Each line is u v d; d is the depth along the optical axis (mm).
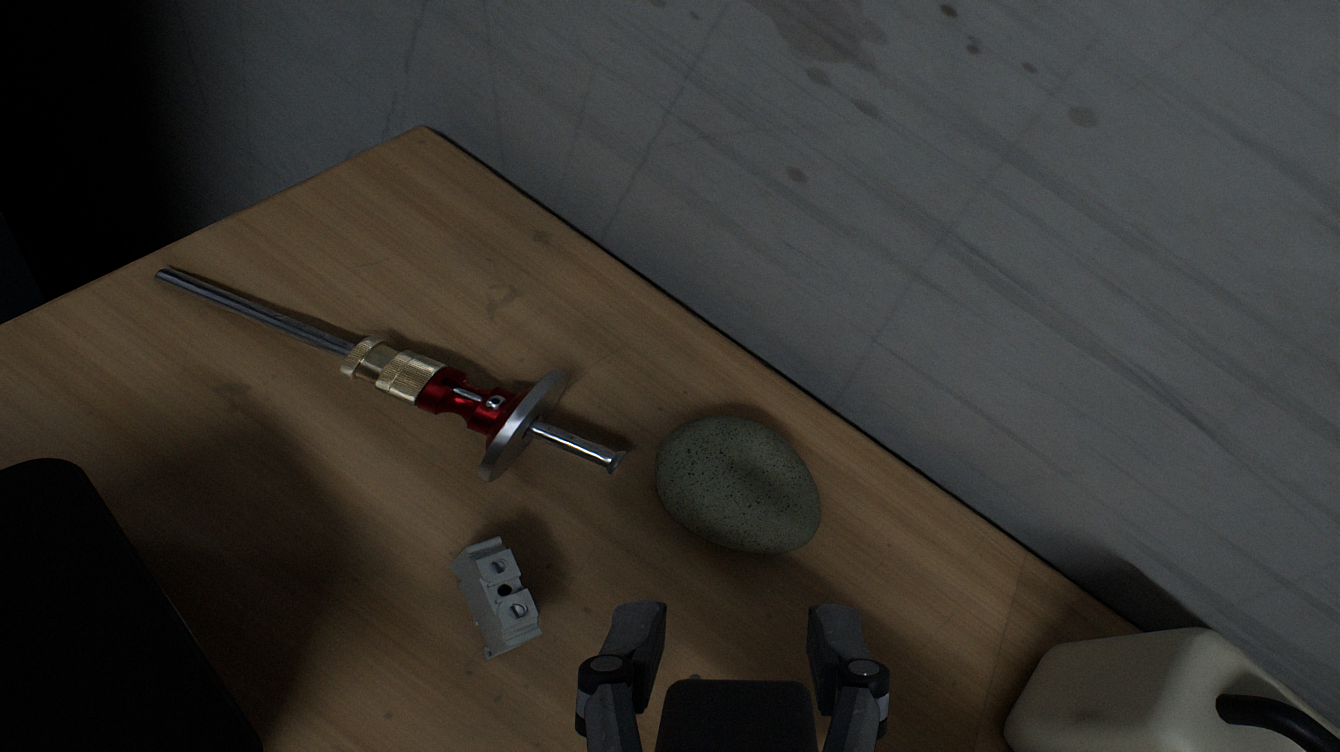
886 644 406
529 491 384
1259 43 262
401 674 328
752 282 457
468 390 370
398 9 449
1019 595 448
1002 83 312
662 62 385
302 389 373
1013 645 431
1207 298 329
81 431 333
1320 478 360
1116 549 458
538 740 332
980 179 344
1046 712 377
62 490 239
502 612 310
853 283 420
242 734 223
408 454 374
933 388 443
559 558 373
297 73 539
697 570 393
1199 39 269
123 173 801
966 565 447
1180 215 312
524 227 462
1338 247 292
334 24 486
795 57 348
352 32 482
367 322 400
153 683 222
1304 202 287
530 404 350
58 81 731
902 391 457
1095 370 381
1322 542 384
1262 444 363
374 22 467
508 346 420
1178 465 395
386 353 369
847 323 442
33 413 331
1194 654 348
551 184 486
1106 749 344
